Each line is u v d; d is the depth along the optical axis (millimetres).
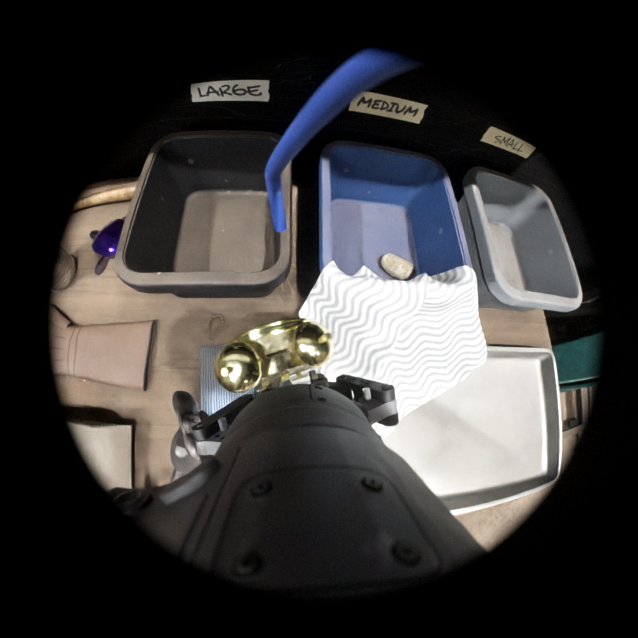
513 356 417
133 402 318
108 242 349
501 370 414
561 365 521
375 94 338
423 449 358
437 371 392
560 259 398
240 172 397
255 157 375
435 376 391
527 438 386
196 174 389
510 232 510
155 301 362
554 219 406
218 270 387
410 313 313
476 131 385
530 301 335
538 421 398
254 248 407
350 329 348
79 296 343
